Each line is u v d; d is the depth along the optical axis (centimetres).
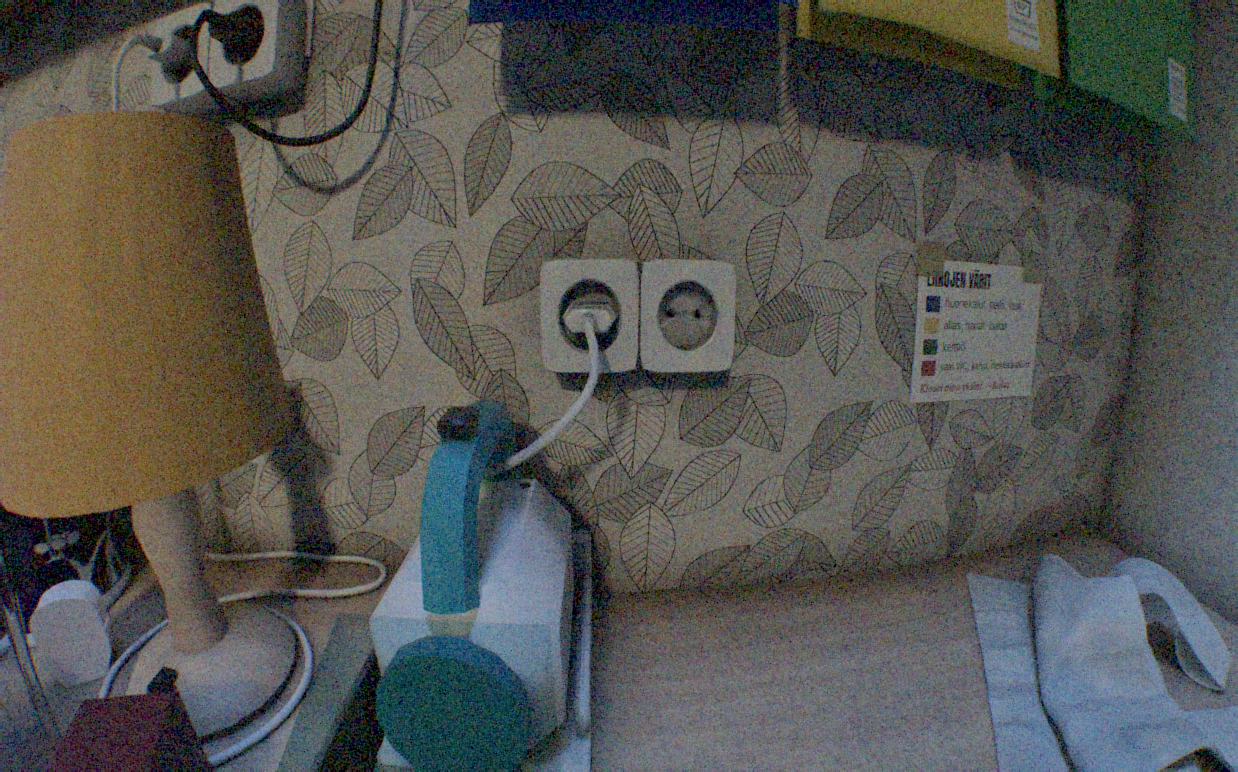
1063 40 27.4
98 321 13.6
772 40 32.4
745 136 33.7
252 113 30.3
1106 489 43.0
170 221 16.1
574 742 24.1
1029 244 36.7
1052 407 40.1
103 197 13.5
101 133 13.1
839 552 40.9
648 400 37.0
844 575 41.0
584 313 28.7
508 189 33.3
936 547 41.8
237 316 19.9
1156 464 36.4
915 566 41.3
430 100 31.6
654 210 34.3
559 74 32.0
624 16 26.3
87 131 12.7
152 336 15.5
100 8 26.0
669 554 39.6
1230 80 24.4
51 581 21.4
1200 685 20.9
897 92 33.6
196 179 17.3
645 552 39.4
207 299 18.0
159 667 20.0
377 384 35.2
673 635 34.7
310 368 34.6
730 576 40.4
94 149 13.0
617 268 30.8
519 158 33.0
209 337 18.1
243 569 34.2
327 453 36.0
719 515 39.2
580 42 31.6
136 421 14.8
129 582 29.1
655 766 24.3
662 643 33.9
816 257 35.8
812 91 33.3
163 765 13.4
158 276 15.7
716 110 33.2
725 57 32.5
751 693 29.2
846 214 35.3
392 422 35.9
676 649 33.3
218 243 18.8
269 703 22.5
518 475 32.3
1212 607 28.1
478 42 31.1
